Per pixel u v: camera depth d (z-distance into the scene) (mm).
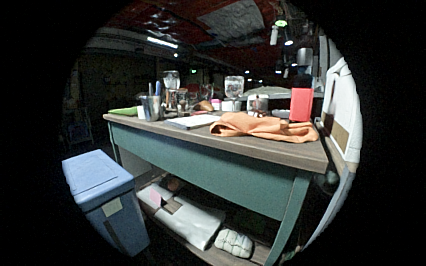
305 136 274
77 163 495
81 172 434
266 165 255
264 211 280
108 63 5032
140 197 827
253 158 268
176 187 885
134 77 6110
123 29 3056
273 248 277
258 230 574
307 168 195
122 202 413
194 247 534
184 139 340
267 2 2159
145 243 511
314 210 463
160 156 466
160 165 481
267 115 581
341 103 294
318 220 412
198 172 372
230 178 313
